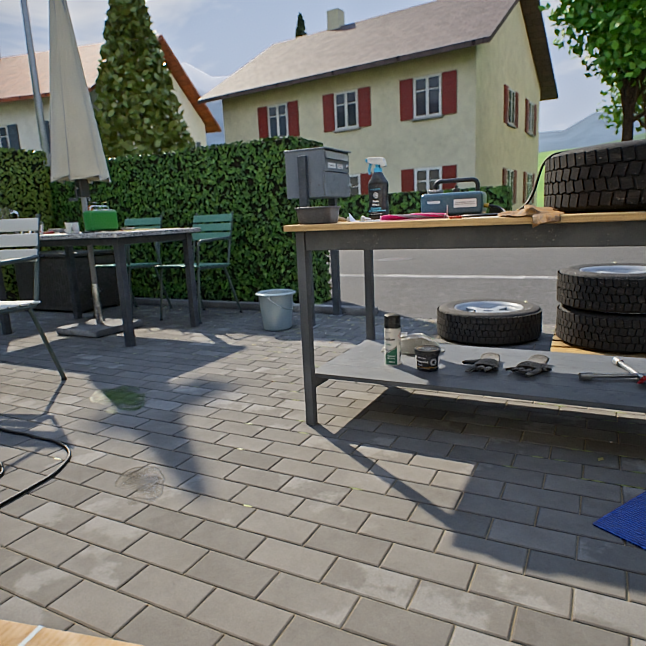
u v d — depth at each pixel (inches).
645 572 45.38
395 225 67.43
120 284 135.19
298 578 46.65
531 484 60.65
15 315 197.58
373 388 96.50
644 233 56.74
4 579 48.30
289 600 44.00
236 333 148.68
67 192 222.91
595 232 58.80
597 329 102.44
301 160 143.53
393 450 70.90
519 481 61.42
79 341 147.59
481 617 41.21
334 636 40.01
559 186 63.96
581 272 105.05
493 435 74.22
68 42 144.19
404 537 51.81
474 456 68.13
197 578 47.29
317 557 49.35
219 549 51.24
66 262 180.32
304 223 74.86
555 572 45.90
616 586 43.88
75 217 222.93
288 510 57.52
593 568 46.18
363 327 148.92
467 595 43.65
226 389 99.73
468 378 74.32
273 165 176.35
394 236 69.33
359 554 49.53
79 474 68.13
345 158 153.26
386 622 41.16
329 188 145.78
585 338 104.91
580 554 48.13
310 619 42.02
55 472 68.25
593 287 101.64
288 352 125.12
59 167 146.78
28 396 100.96
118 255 133.52
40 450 76.03
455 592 44.06
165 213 201.19
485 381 72.70
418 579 45.86
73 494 63.11
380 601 43.55
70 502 61.28
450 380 73.80
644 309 97.86
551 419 78.84
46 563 50.46
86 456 73.39
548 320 147.13
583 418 78.68
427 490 60.36
